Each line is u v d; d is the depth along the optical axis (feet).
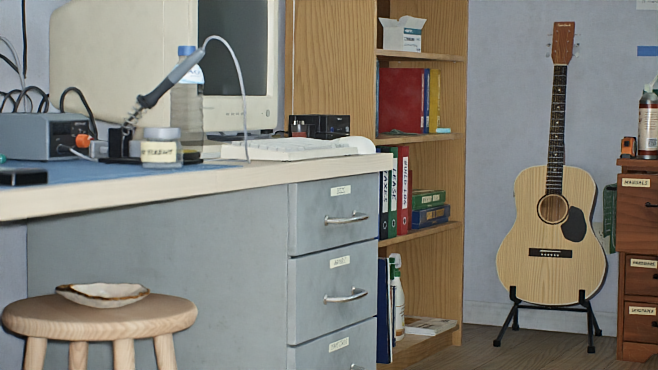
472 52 15.859
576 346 14.638
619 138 15.138
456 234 14.536
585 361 13.824
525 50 15.567
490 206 15.874
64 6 8.702
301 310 7.906
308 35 12.379
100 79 8.476
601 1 15.135
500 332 14.711
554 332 15.479
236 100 8.584
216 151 8.602
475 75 15.859
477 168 15.918
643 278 13.710
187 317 7.067
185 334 8.180
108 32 8.405
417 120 13.958
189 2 8.032
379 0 14.445
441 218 14.159
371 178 8.776
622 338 13.848
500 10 15.673
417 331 13.967
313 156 7.946
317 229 8.060
